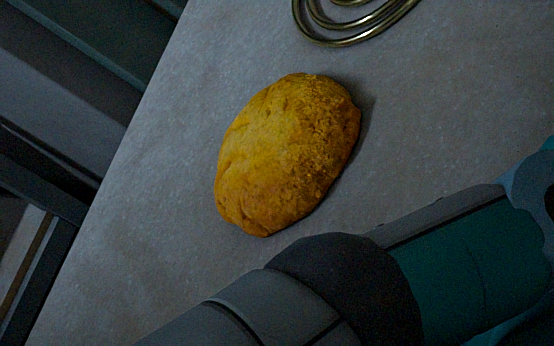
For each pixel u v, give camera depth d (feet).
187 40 1.744
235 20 1.680
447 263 0.666
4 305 6.380
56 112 5.926
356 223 1.297
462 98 1.281
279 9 1.616
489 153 1.213
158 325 1.448
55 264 6.492
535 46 1.245
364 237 0.675
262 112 1.427
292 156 1.359
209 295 1.409
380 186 1.300
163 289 1.477
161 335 0.616
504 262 0.677
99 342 1.514
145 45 5.658
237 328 0.607
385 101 1.367
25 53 5.468
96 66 5.651
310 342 0.607
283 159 1.363
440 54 1.342
